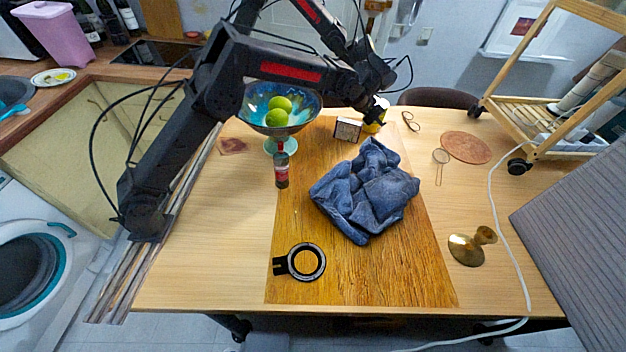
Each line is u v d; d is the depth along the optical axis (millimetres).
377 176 648
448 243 583
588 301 463
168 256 505
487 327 1349
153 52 1382
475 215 651
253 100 682
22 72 1142
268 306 462
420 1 1453
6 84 1110
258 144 753
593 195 463
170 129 381
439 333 1382
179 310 454
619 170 428
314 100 667
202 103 353
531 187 742
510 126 791
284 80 402
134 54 1346
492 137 896
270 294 475
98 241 1388
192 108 354
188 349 1229
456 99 1202
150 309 447
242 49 318
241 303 461
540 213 564
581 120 602
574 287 487
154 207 447
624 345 409
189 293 464
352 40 693
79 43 1170
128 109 1373
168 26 1490
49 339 1142
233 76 337
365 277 514
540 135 729
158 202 447
